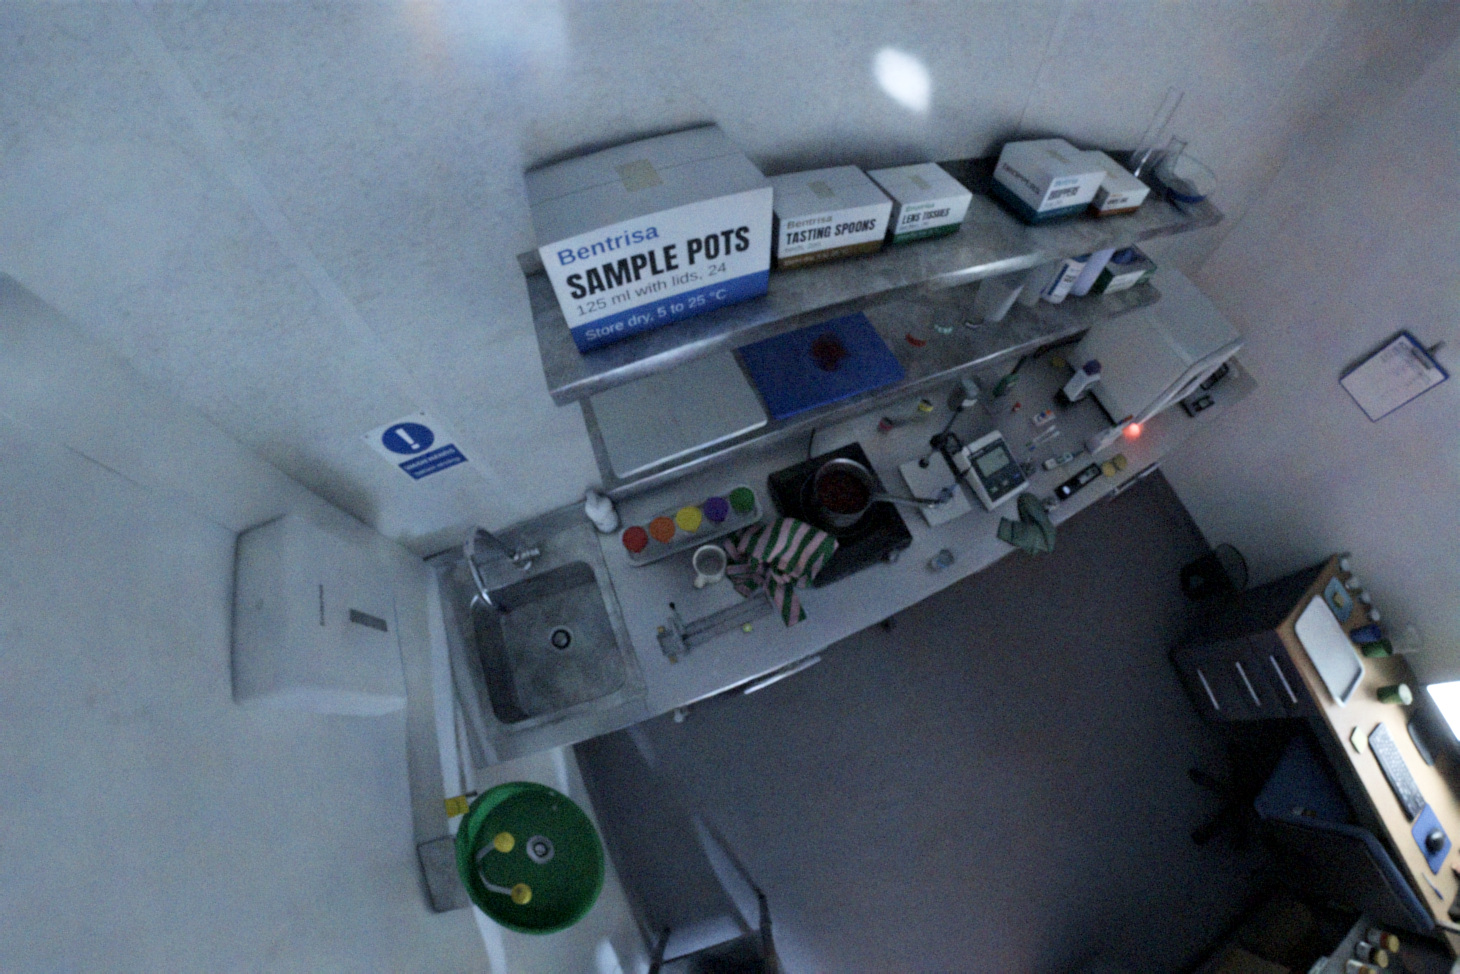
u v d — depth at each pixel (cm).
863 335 98.3
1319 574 132.2
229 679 48.2
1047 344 164.0
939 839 158.6
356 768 65.3
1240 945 103.9
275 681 49.0
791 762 178.3
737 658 117.7
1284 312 137.5
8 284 27.8
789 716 187.7
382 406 75.9
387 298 60.3
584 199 49.1
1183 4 55.3
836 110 62.7
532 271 67.6
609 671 131.6
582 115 51.5
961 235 71.6
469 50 39.6
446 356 74.0
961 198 65.6
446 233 56.9
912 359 96.7
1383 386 105.2
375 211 49.6
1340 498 130.8
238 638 51.4
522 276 68.2
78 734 26.0
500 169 53.1
